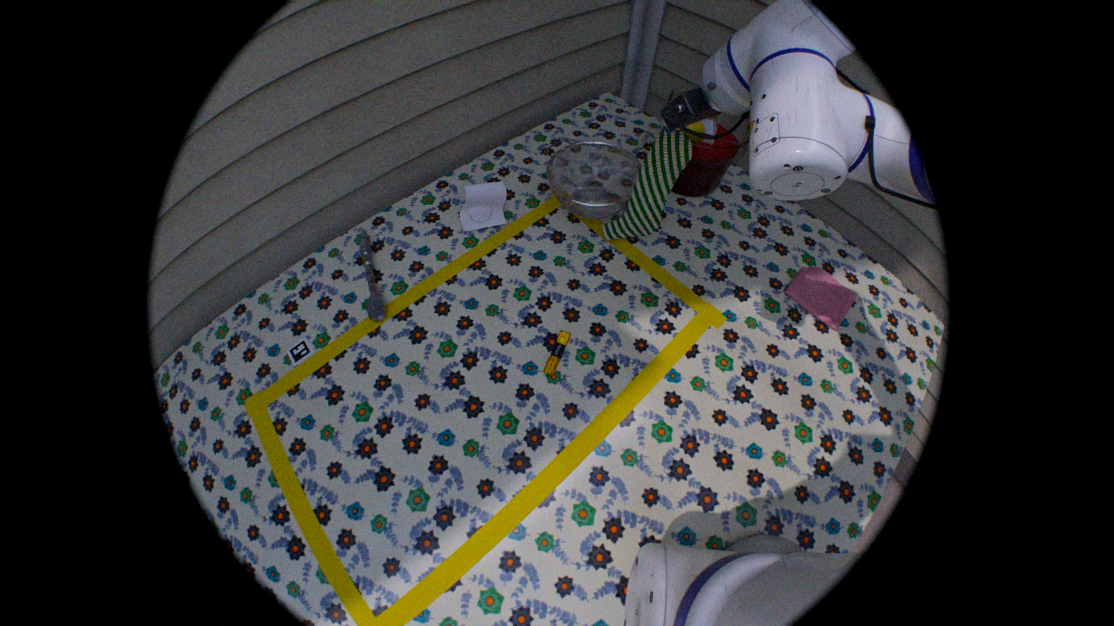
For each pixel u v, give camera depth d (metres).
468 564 0.535
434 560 0.537
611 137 1.082
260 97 0.591
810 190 0.347
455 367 0.707
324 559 0.529
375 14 0.628
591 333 0.744
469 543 0.551
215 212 0.663
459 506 0.581
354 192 0.891
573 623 0.492
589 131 1.098
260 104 0.600
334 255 0.855
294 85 0.623
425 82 0.814
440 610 0.499
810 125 0.301
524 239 0.875
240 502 0.565
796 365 0.702
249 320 0.763
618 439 0.636
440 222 0.905
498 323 0.757
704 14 0.960
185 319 0.749
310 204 0.819
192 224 0.637
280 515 0.560
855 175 0.345
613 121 1.127
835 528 0.541
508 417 0.657
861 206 0.945
